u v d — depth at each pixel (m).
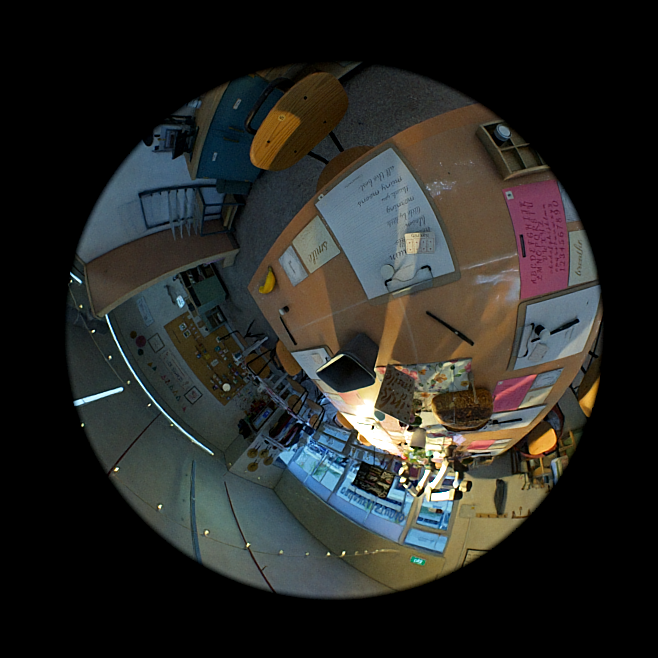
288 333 0.655
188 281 2.173
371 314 0.382
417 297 0.288
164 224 0.610
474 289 0.200
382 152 0.127
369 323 0.402
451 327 0.267
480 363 0.262
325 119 0.124
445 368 0.338
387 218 0.218
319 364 0.680
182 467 0.940
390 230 0.230
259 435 3.310
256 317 2.507
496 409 0.273
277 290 0.530
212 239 1.270
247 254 1.602
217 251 1.341
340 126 0.338
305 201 0.864
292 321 0.597
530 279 0.100
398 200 0.184
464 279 0.204
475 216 0.124
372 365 0.356
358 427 1.049
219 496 1.020
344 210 0.245
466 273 0.195
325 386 0.816
